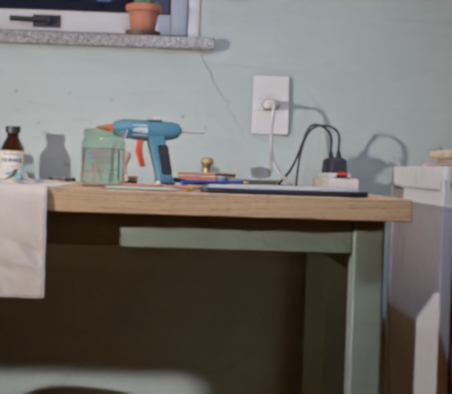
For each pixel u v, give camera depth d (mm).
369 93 2080
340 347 2088
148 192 1390
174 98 2067
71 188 1419
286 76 2074
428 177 1645
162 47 2036
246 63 2070
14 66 2055
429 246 1640
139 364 2075
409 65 2082
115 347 2072
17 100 2057
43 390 2069
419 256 1707
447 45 2083
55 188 1389
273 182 1776
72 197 1386
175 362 2077
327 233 1446
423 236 1683
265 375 2084
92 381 2072
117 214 1436
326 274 2003
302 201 1397
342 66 2077
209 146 2071
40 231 1380
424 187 1673
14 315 2064
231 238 1442
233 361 2081
